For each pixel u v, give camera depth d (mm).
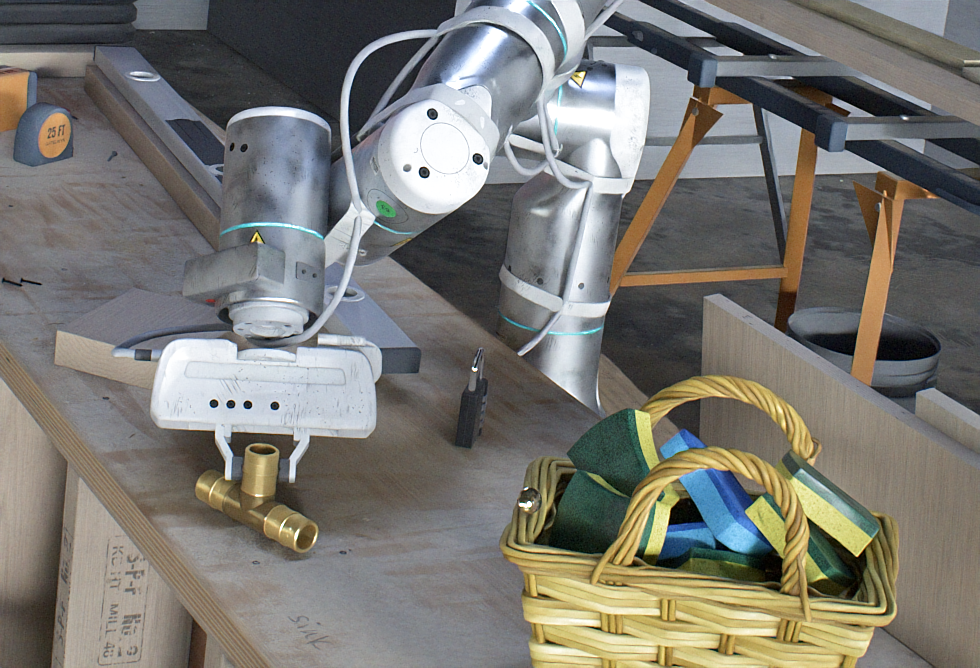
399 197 2181
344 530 2203
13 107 3294
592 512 1868
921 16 7376
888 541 1889
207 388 2175
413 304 2835
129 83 3388
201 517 2189
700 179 7113
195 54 7791
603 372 3038
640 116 2752
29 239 2877
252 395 2176
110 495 2264
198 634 2511
